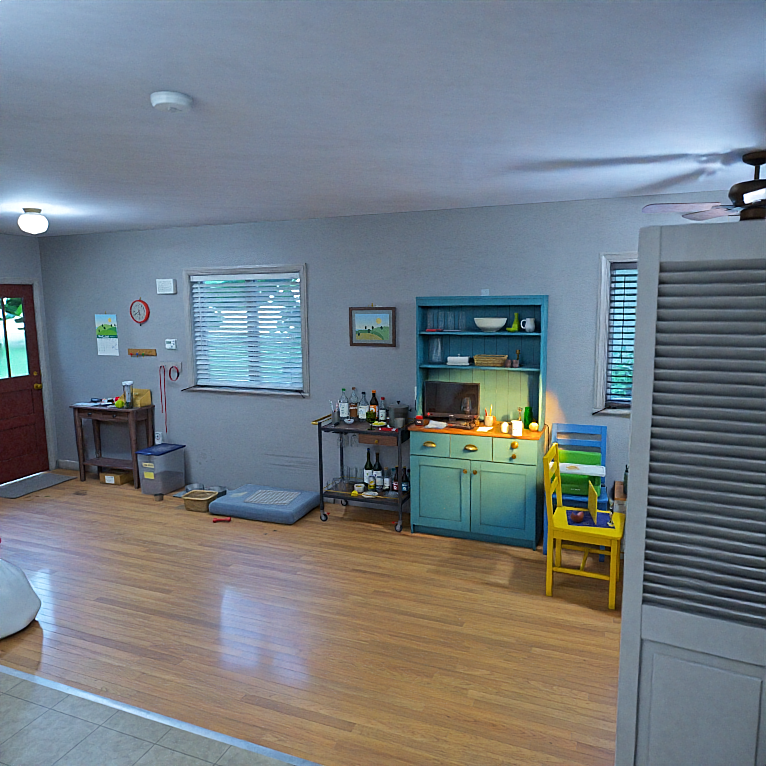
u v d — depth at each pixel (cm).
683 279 150.7
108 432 634.0
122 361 613.6
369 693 281.2
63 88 193.3
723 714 158.8
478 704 272.7
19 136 248.7
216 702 276.2
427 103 212.9
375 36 157.7
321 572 405.9
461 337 476.9
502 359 446.6
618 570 386.1
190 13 143.8
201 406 583.7
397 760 240.3
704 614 158.9
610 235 427.6
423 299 457.3
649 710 168.2
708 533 155.9
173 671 299.7
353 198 414.3
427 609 356.2
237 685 288.2
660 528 165.5
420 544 449.8
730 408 150.4
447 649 315.4
